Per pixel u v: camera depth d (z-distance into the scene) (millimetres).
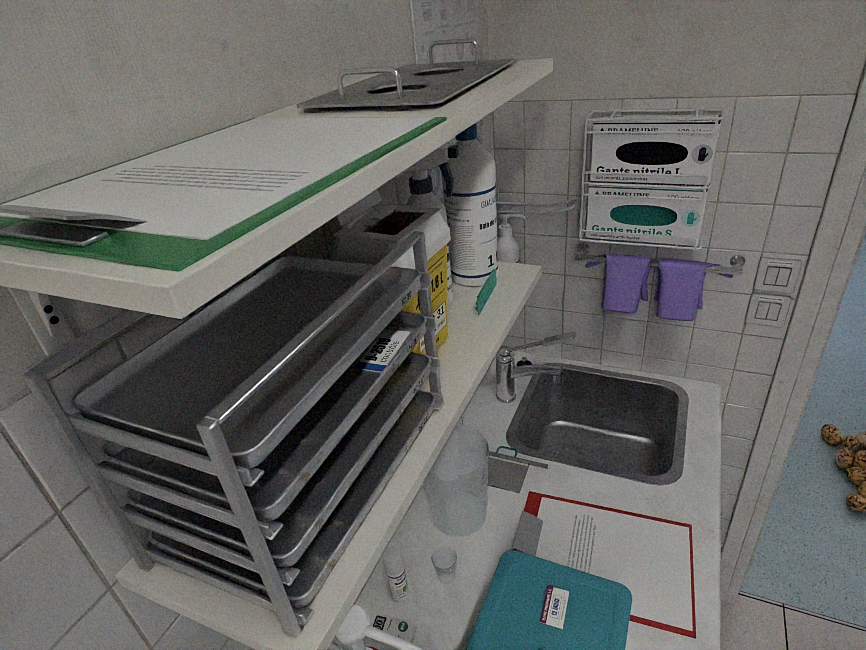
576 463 1229
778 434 1411
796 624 1722
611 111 1180
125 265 274
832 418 2455
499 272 983
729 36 1043
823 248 1147
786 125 1072
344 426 469
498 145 1328
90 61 440
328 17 704
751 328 1308
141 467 438
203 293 267
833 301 1192
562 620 819
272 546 446
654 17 1075
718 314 1323
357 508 540
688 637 892
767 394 1380
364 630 573
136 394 455
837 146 1057
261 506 412
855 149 1038
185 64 521
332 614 465
